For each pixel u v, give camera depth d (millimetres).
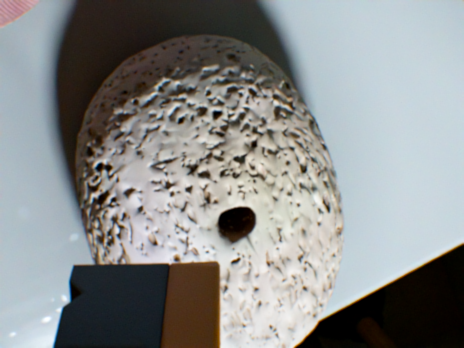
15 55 274
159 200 262
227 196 264
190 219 264
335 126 310
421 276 1357
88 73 282
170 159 261
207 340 99
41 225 294
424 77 313
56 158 288
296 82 301
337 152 313
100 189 266
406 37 306
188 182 261
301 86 302
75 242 299
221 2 286
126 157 261
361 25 300
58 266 301
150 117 259
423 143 321
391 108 313
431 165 325
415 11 304
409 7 303
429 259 339
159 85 260
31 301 302
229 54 266
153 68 261
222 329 282
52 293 303
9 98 278
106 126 262
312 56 299
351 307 1212
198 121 260
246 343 288
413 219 330
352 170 317
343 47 301
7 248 294
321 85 304
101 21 278
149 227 265
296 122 273
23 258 296
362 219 325
